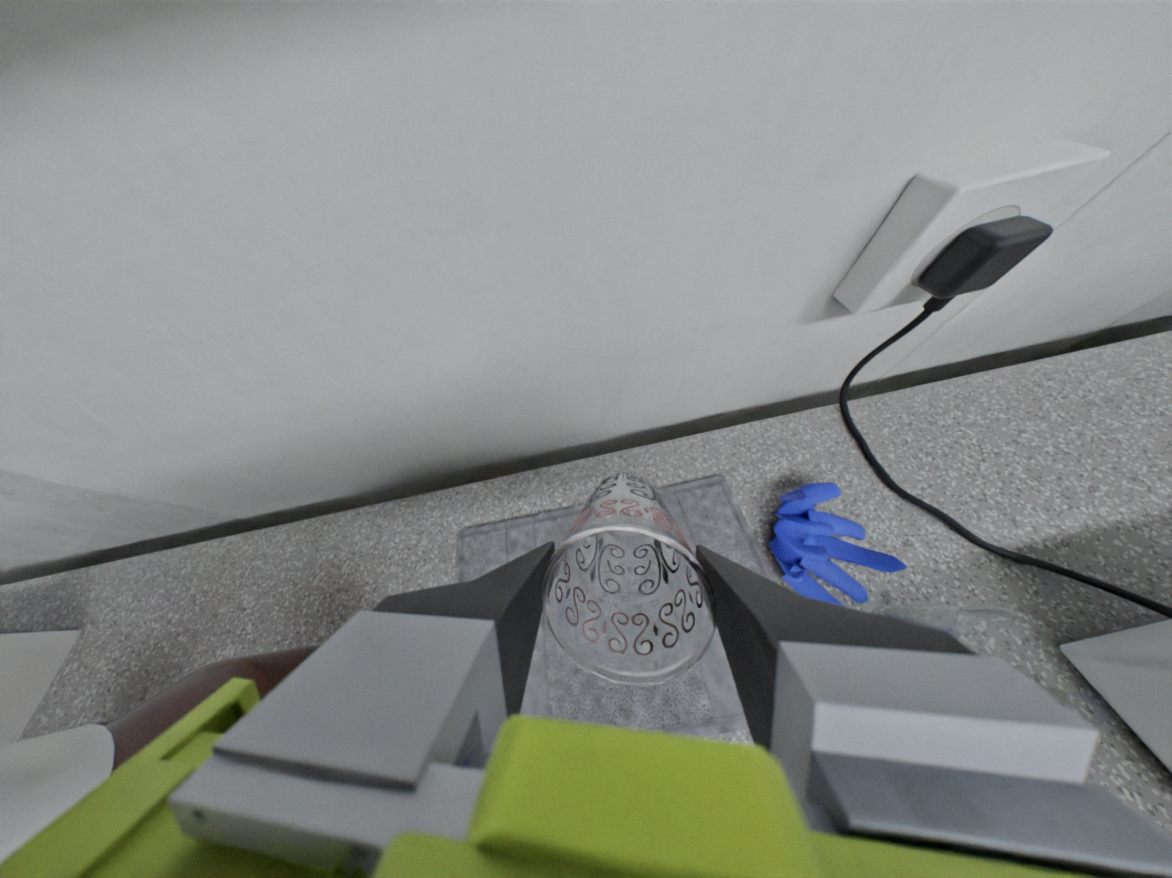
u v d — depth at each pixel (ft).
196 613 0.943
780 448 0.944
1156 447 0.789
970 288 0.607
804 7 0.371
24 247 0.438
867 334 0.960
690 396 1.097
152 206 0.424
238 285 0.529
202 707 0.199
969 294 0.879
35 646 0.889
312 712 0.164
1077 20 0.422
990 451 0.846
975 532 0.750
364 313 0.613
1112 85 0.496
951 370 1.273
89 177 0.391
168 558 1.069
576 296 0.663
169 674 0.858
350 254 0.518
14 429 0.712
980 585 0.694
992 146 0.544
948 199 0.524
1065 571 0.662
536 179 0.472
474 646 0.199
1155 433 0.807
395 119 0.393
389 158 0.423
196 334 0.591
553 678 0.710
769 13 0.370
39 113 0.342
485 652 0.204
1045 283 0.894
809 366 1.061
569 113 0.415
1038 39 0.432
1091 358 0.948
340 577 0.935
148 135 0.369
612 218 0.539
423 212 0.484
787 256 0.667
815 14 0.377
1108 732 0.555
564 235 0.550
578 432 1.184
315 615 0.885
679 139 0.460
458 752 0.168
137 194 0.411
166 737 0.183
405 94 0.376
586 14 0.348
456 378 0.816
